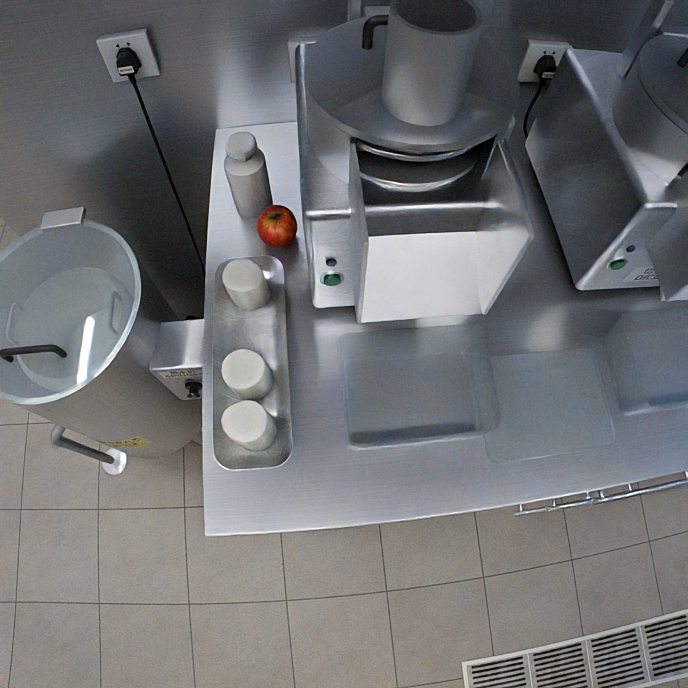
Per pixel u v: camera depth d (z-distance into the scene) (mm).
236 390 625
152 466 1452
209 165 974
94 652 1219
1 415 1485
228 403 672
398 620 1304
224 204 809
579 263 713
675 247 550
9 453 1436
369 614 1309
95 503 1395
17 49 640
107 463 1443
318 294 666
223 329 712
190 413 1243
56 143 835
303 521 618
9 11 587
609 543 1397
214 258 766
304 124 555
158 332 955
